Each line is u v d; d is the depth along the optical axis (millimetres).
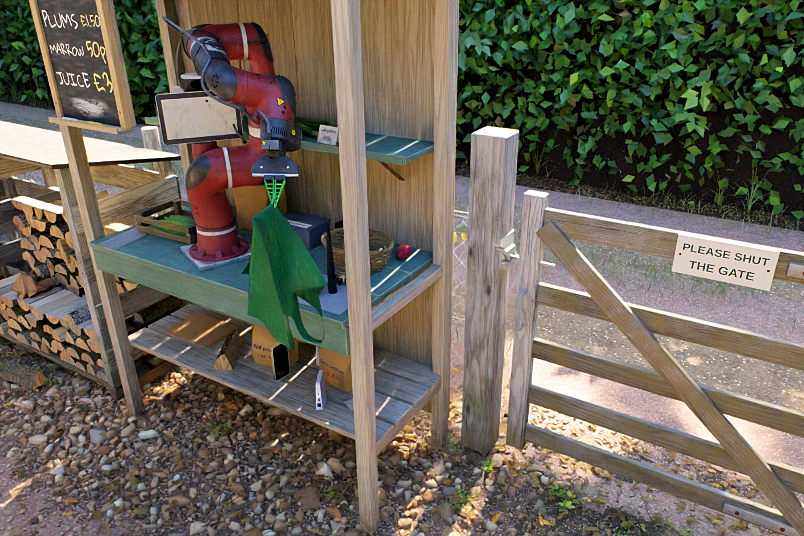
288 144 1618
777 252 1730
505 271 2266
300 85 2331
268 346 2435
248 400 2927
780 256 1738
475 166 2091
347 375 2293
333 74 2236
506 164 2057
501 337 2384
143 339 2692
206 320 2809
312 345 2644
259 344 2456
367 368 1917
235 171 2054
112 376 2846
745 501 2070
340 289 2025
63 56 2084
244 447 2640
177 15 2527
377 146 2073
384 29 2065
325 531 2237
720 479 2421
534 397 2355
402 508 2315
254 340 2462
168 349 2619
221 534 2230
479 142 2051
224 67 1553
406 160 1950
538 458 2541
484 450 2541
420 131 2136
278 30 2291
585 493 2358
